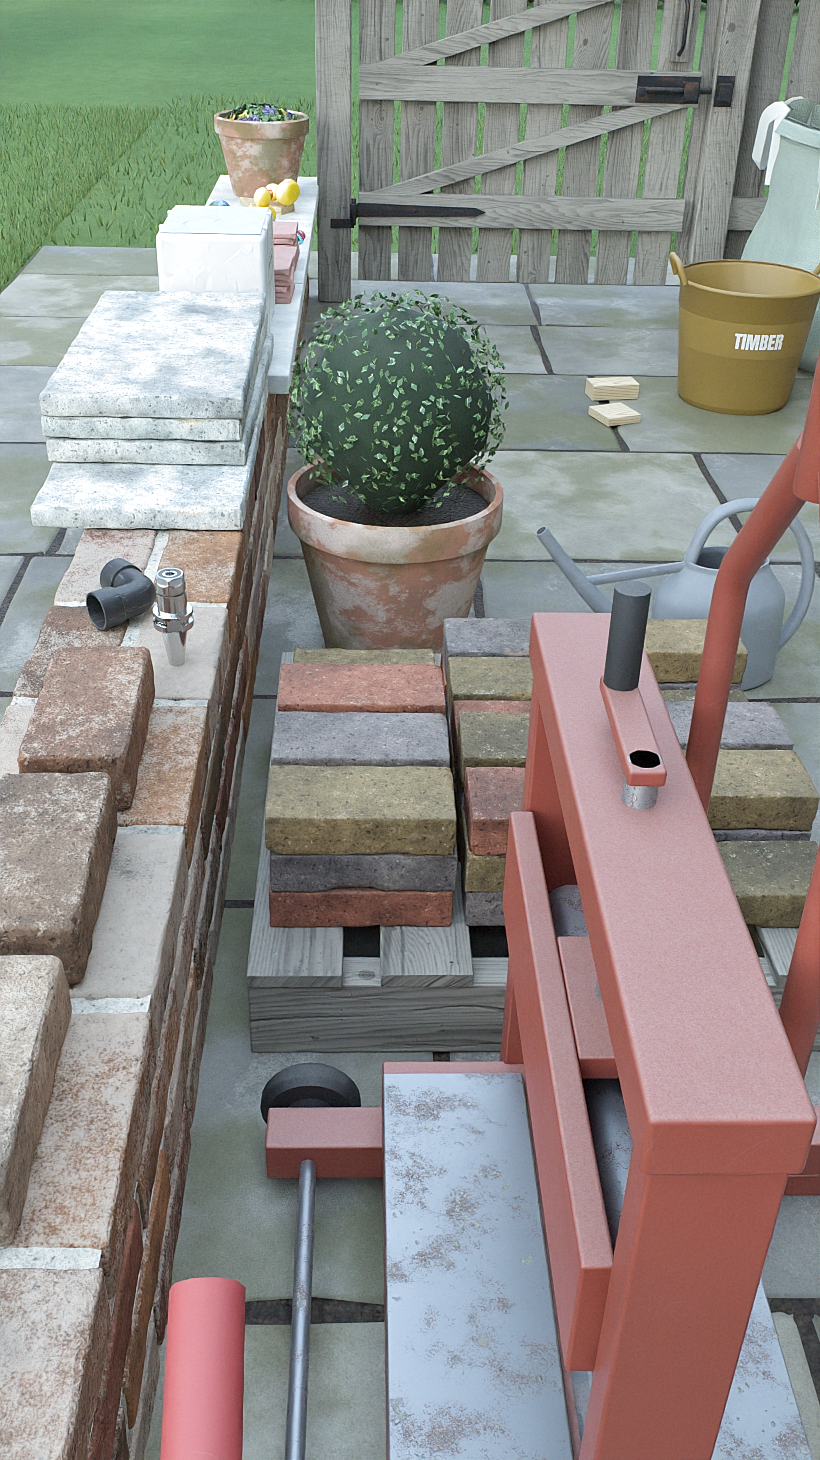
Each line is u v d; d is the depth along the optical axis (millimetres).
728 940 713
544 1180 872
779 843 1511
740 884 1446
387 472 1932
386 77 3734
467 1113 1190
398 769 1439
